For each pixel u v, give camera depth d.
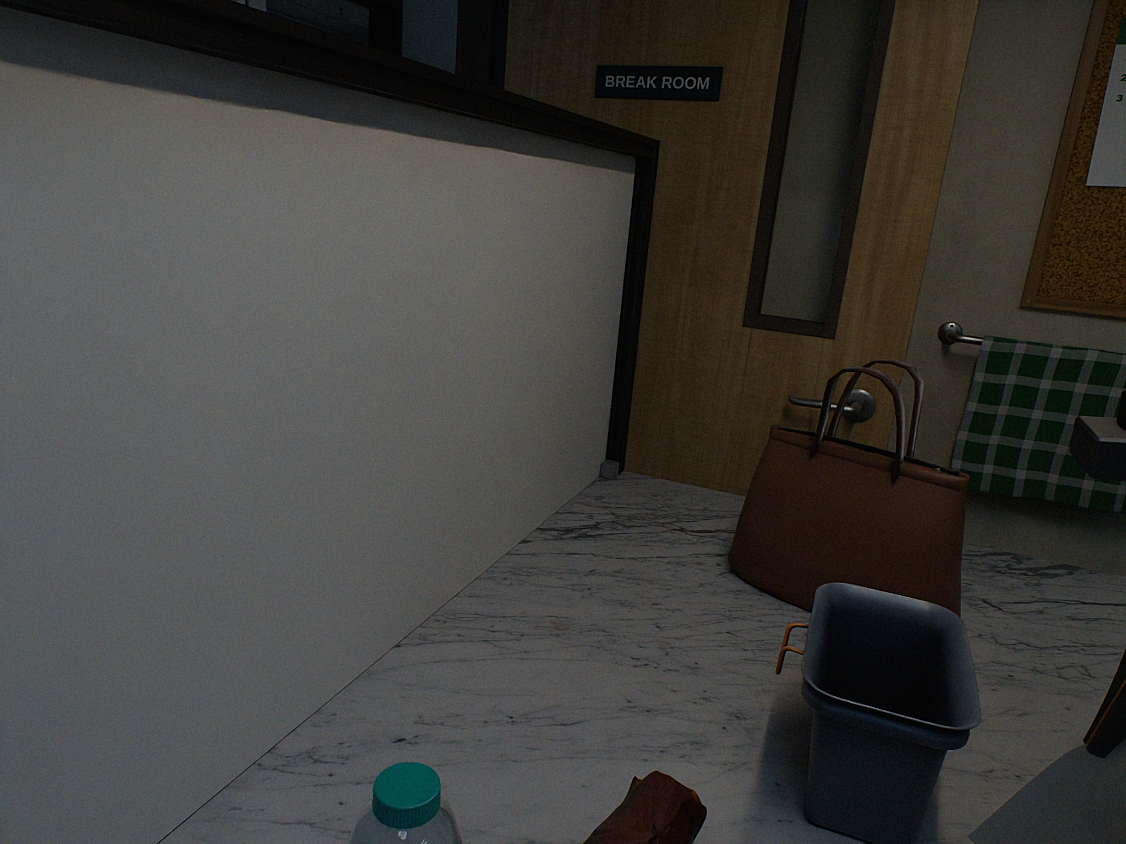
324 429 0.696
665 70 1.567
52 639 0.488
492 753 0.727
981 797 0.724
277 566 0.672
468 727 0.759
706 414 1.689
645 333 1.709
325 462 0.706
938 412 1.660
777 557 1.047
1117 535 1.578
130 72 0.468
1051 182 1.480
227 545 0.612
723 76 1.526
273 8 5.847
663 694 0.835
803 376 1.584
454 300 0.864
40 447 0.458
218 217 0.547
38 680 0.484
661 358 1.706
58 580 0.485
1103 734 0.478
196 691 0.610
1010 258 1.546
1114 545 1.584
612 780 0.706
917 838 0.669
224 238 0.555
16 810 0.487
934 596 0.944
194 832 0.614
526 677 0.845
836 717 0.618
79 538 0.493
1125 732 0.473
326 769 0.691
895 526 0.957
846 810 0.654
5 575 0.453
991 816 0.503
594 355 1.321
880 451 0.994
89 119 0.450
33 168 0.426
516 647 0.898
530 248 1.017
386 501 0.811
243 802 0.647
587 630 0.946
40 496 0.464
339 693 0.793
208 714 0.627
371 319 0.731
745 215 1.565
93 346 0.478
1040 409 1.512
